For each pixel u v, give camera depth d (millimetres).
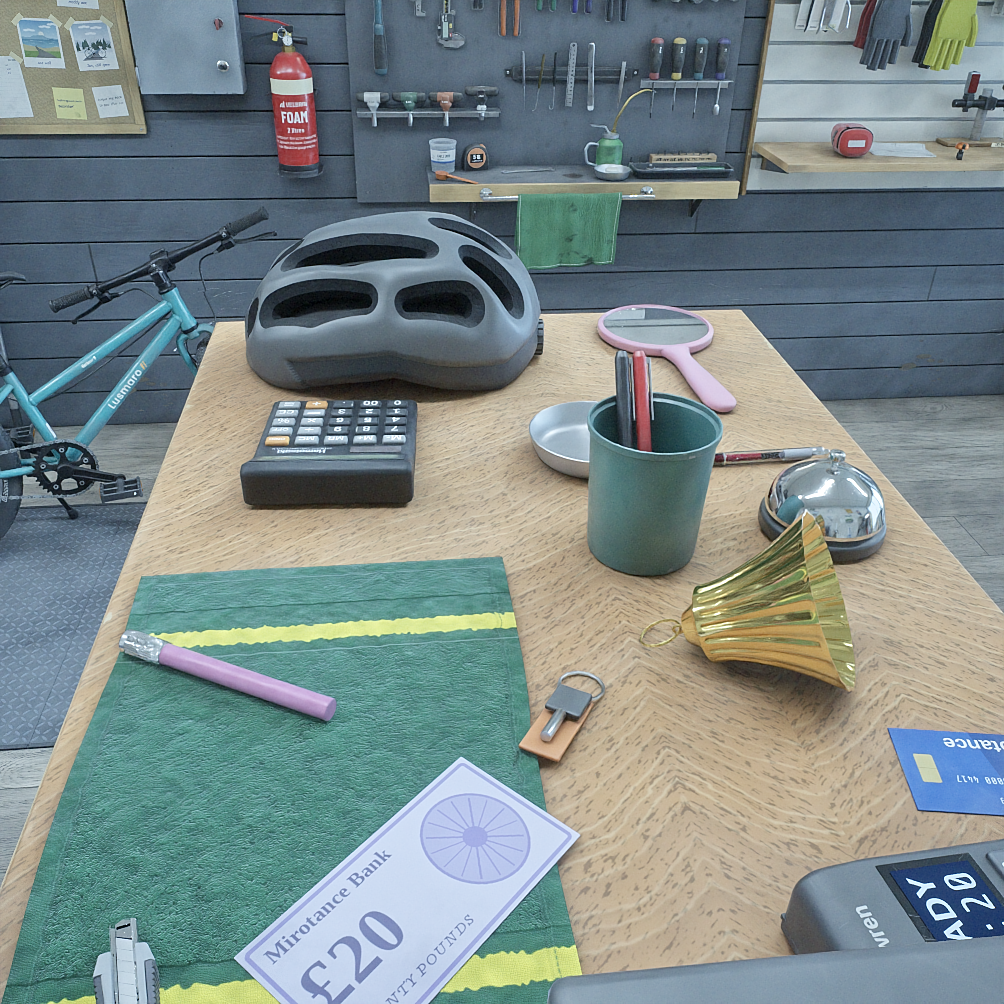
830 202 2888
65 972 377
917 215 2940
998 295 3119
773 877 424
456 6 2476
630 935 399
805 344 3142
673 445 633
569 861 429
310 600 578
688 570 617
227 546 631
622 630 566
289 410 762
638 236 2882
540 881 415
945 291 3091
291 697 492
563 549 635
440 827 437
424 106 2600
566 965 383
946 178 2867
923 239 2985
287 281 804
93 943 388
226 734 485
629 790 464
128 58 2463
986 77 2718
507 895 408
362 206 2747
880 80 2702
